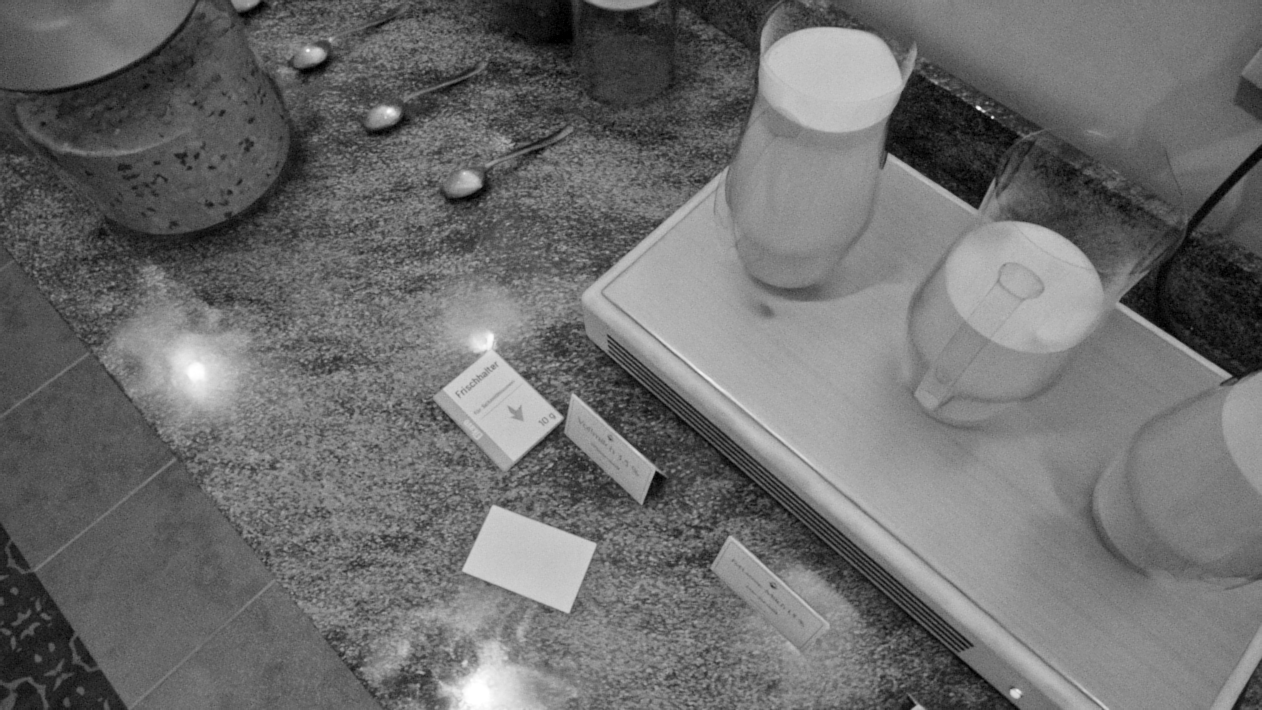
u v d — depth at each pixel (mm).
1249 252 573
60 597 1451
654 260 585
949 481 507
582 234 688
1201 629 465
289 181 720
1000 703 518
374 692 529
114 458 1568
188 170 637
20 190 722
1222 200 588
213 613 1433
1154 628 465
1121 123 604
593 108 752
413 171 722
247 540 576
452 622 547
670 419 611
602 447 577
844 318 561
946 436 521
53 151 608
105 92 626
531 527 573
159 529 1503
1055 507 498
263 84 686
